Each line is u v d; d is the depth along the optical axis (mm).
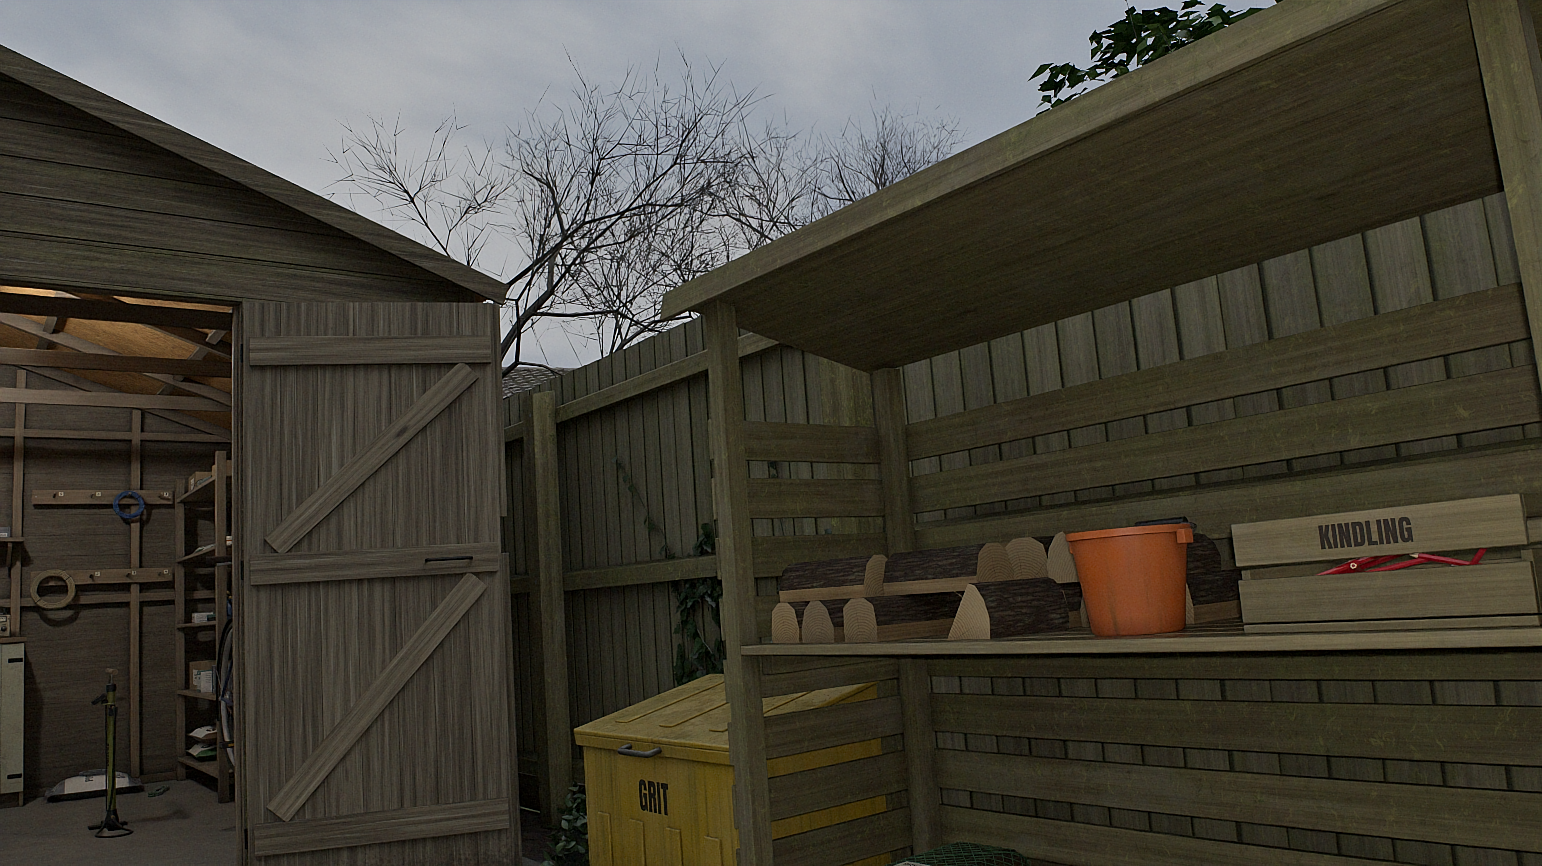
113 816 4717
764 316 2448
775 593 3349
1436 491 1728
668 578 3737
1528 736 1609
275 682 3334
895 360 2658
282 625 3366
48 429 6117
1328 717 1851
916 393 2910
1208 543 1979
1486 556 1667
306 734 3335
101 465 6259
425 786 3407
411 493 3539
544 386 4631
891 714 2568
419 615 3486
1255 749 1952
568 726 4250
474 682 3500
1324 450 1875
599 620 4201
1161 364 2336
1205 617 1816
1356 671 1817
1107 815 2396
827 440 2581
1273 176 1685
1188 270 2036
